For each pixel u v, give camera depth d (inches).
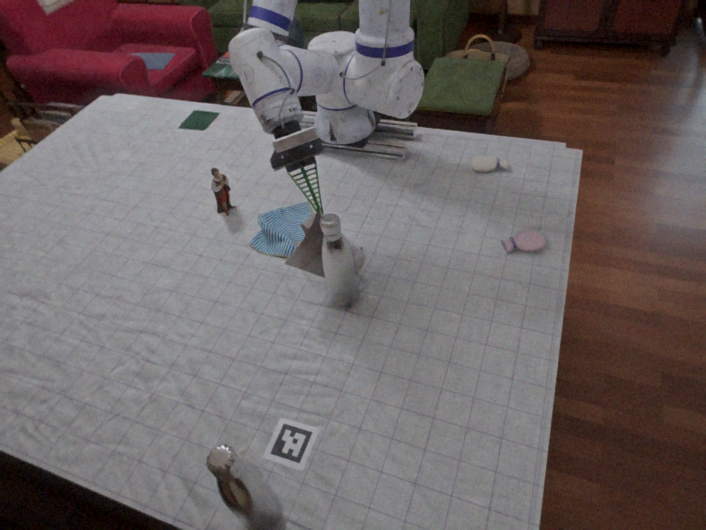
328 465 36.59
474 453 36.09
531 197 54.25
